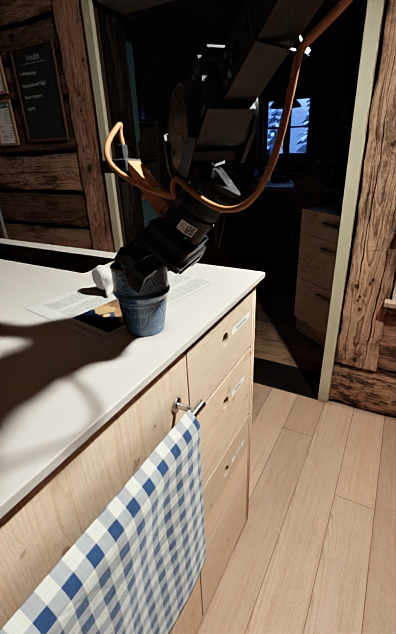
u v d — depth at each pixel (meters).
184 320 0.564
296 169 4.897
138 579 0.415
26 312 0.613
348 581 1.020
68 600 0.310
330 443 1.499
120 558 0.366
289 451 1.468
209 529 0.784
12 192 2.293
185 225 0.421
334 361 1.658
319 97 4.384
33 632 0.284
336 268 1.467
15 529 0.310
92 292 0.688
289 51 0.253
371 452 1.447
